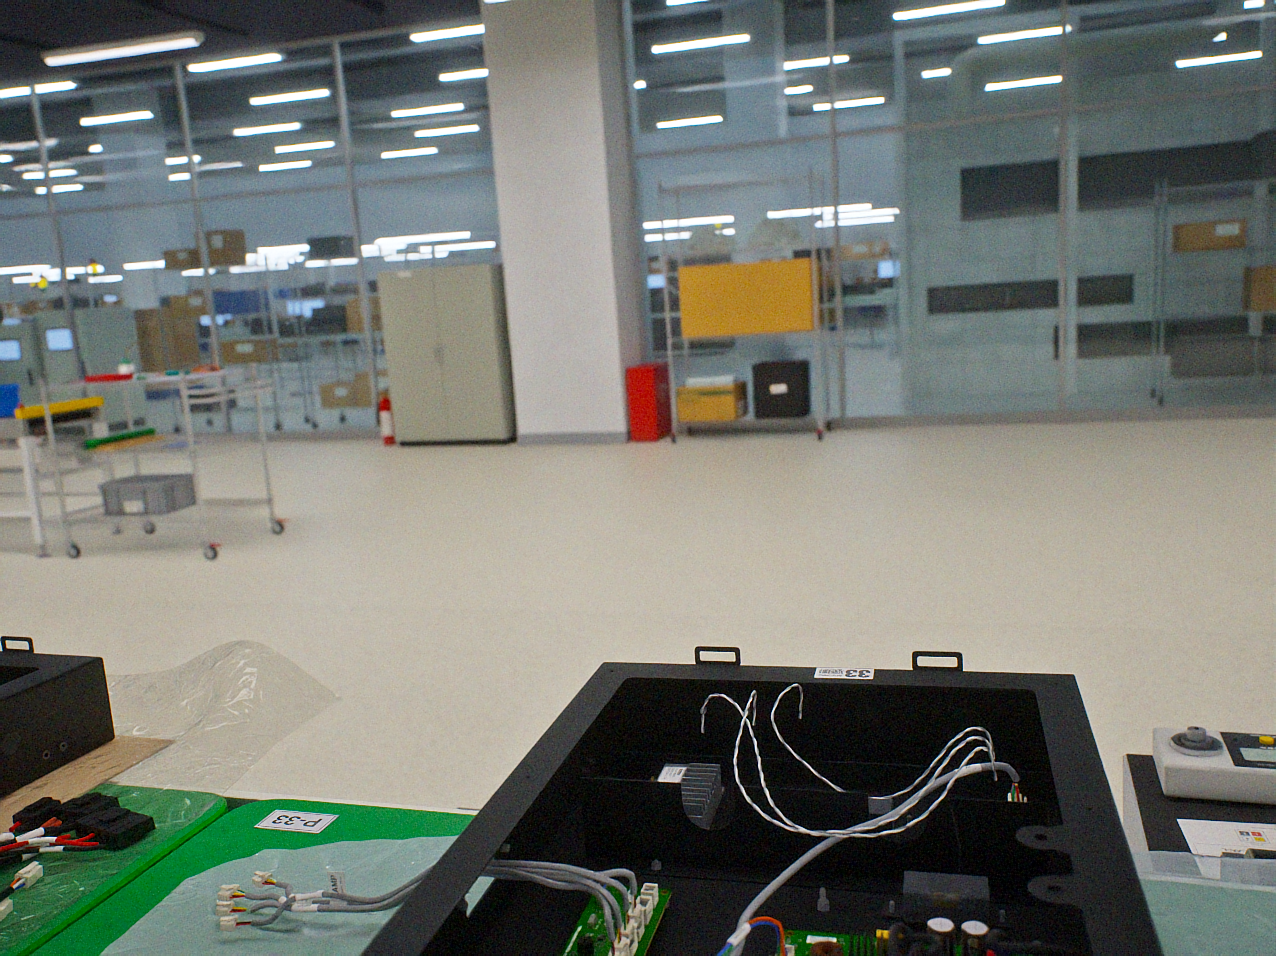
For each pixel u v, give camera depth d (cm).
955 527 541.6
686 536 560.6
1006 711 106.2
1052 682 102.1
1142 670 346.5
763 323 833.1
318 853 100.9
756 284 829.2
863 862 90.1
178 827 108.1
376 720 347.7
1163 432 766.7
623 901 79.9
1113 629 384.6
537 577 502.2
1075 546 493.1
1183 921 82.4
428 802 289.9
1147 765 155.8
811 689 110.6
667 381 906.9
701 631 411.4
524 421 907.5
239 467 898.8
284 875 97.2
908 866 89.2
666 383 904.2
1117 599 416.5
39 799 111.4
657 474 739.5
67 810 109.4
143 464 953.2
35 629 475.9
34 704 120.3
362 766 314.8
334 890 89.1
